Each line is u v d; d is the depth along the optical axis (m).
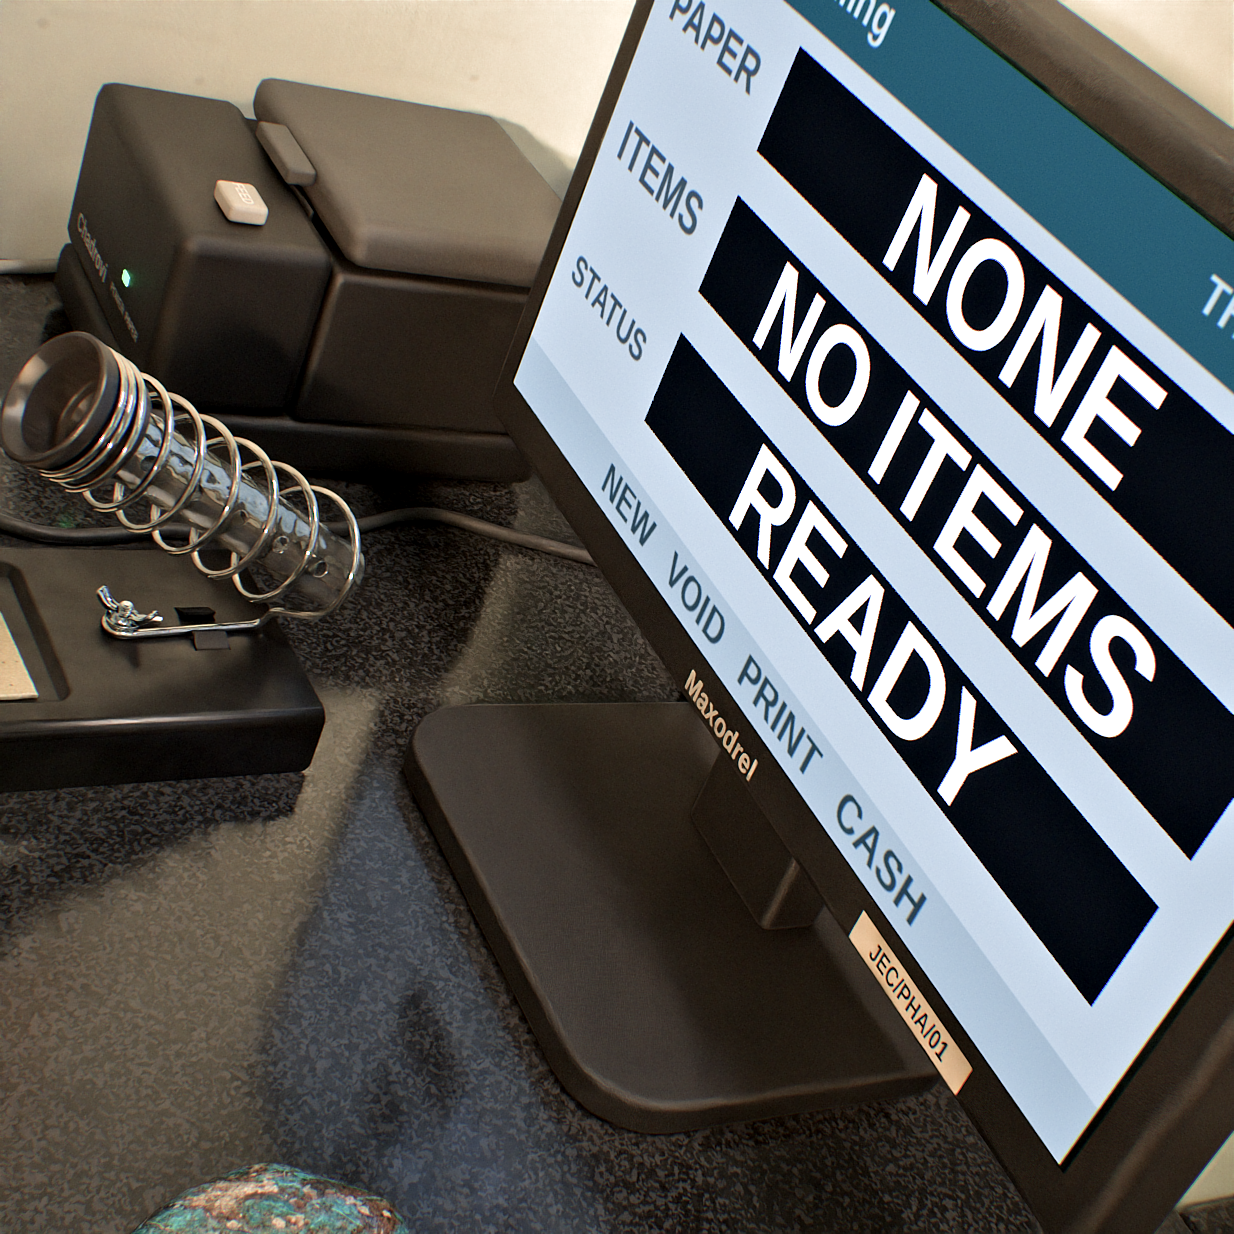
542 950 0.628
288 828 0.653
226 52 0.884
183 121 0.819
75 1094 0.537
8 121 0.862
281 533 0.661
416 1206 0.547
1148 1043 0.483
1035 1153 0.516
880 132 0.574
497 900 0.640
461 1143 0.571
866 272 0.579
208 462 0.633
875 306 0.575
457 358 0.824
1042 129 0.518
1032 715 0.518
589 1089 0.594
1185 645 0.475
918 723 0.556
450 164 0.848
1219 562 0.466
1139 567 0.487
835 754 0.587
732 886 0.690
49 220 0.899
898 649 0.563
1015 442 0.525
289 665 0.682
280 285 0.764
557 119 0.982
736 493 0.632
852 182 0.584
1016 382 0.524
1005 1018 0.525
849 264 0.585
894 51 0.570
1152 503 0.484
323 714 0.668
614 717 0.748
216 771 0.659
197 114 0.830
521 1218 0.556
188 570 0.706
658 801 0.715
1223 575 0.465
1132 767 0.488
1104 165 0.499
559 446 0.728
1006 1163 0.525
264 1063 0.569
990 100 0.535
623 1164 0.586
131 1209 0.513
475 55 0.939
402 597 0.788
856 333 0.582
